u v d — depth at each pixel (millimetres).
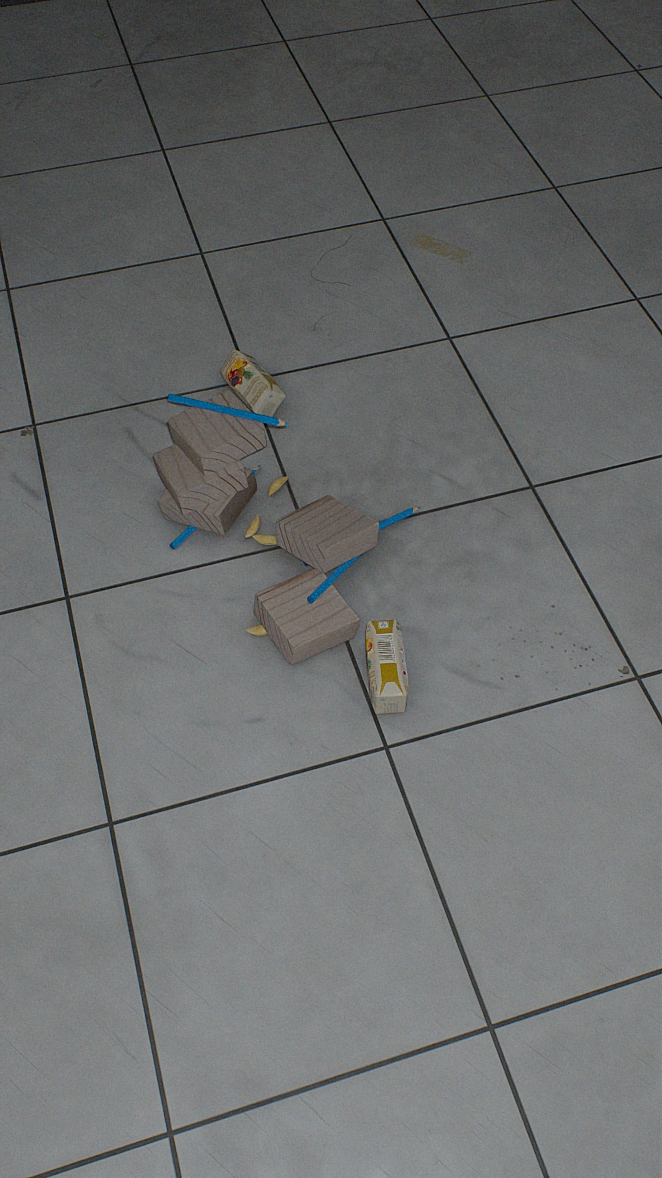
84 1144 918
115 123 1878
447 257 1650
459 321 1560
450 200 1740
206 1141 919
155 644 1224
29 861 1070
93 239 1678
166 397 1469
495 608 1254
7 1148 916
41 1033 972
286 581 1227
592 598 1265
